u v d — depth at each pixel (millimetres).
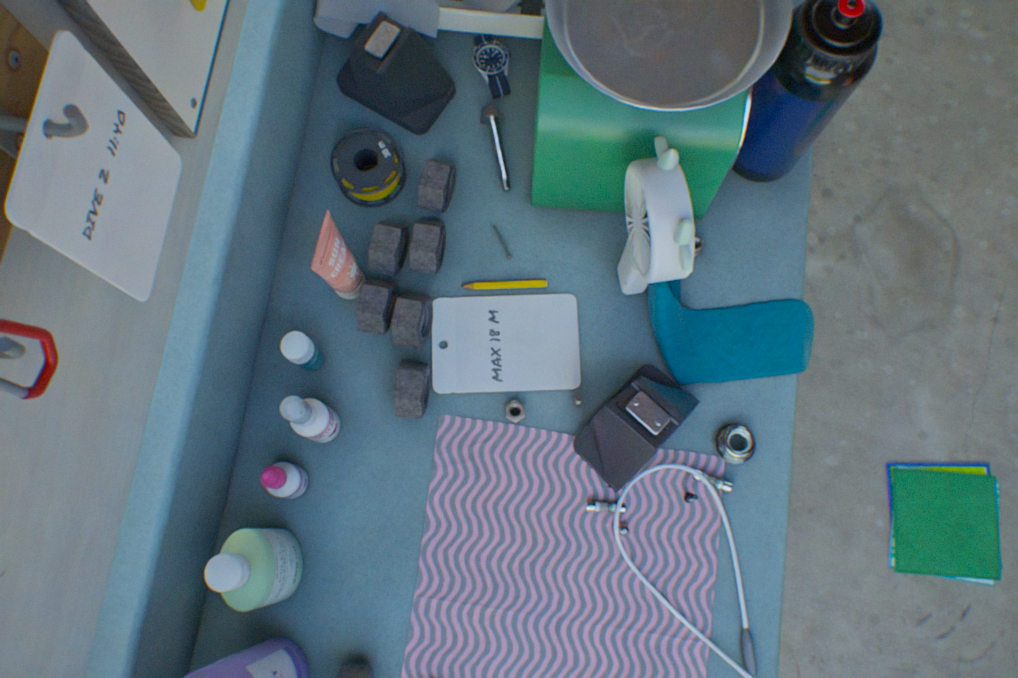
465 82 915
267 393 841
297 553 785
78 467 554
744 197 877
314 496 817
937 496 1611
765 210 873
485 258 868
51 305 499
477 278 864
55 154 406
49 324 500
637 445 735
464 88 913
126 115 466
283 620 791
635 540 799
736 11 692
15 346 353
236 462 826
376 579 798
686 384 827
